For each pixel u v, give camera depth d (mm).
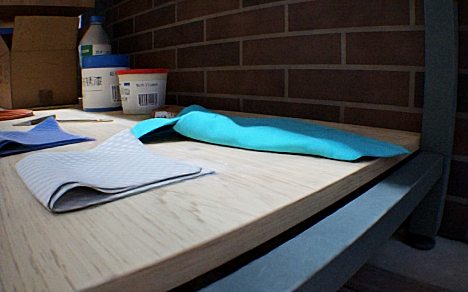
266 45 645
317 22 556
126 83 632
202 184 225
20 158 290
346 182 244
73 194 191
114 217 168
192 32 801
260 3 639
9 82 816
